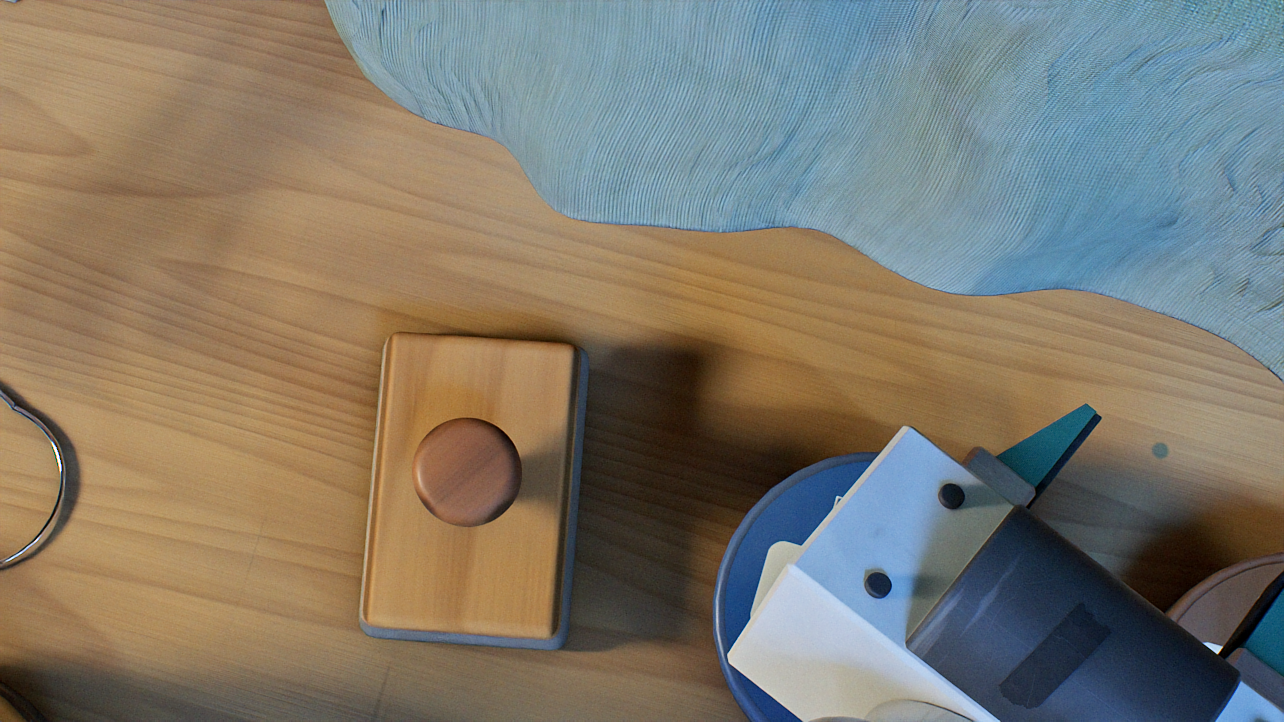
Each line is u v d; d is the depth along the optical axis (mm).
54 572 867
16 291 882
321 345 879
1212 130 520
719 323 881
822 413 877
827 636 680
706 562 869
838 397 878
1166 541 871
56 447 870
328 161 889
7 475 872
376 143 890
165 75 893
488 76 636
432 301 882
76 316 880
